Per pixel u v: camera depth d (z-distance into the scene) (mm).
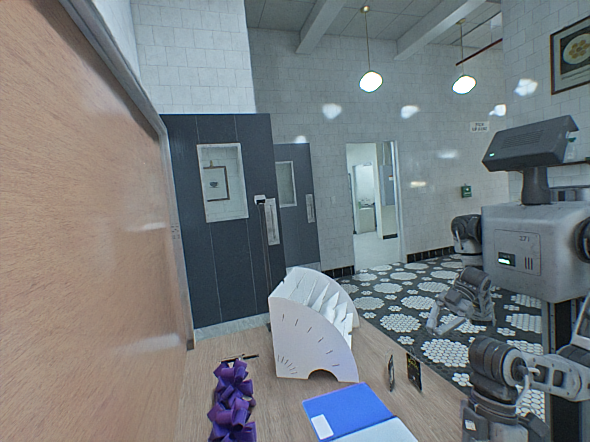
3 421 190
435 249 4745
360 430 628
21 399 208
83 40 418
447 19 3380
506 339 2204
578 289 725
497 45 4830
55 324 261
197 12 2279
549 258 756
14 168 232
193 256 2181
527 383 437
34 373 225
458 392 727
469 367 1922
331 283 1126
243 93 2424
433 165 4657
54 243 276
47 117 292
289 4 3264
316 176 4012
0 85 228
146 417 491
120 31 1702
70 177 325
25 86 261
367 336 1045
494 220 896
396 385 775
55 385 250
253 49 3652
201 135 2157
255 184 2306
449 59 4657
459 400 700
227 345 1083
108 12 1481
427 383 771
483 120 4955
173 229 1065
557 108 2910
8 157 226
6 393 195
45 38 308
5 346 199
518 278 843
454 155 4787
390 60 4304
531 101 3127
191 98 2296
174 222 1071
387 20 3775
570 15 2724
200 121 2150
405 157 4475
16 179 233
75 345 291
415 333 2426
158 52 2205
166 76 2231
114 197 468
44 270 255
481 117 4937
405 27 3988
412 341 2308
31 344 226
